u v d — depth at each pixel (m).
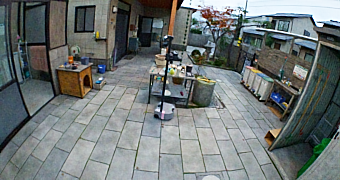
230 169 1.477
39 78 2.678
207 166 1.526
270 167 1.440
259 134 2.167
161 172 1.387
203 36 12.185
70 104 2.183
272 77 3.791
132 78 3.758
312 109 1.492
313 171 0.787
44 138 1.309
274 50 3.499
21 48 2.148
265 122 2.548
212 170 1.467
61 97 2.300
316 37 9.371
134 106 2.559
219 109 2.884
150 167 1.430
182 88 3.075
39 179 0.773
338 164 0.466
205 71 5.413
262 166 1.479
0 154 0.628
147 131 2.008
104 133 1.782
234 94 3.740
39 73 2.617
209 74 5.127
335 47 0.740
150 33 8.423
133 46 5.998
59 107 2.013
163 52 5.942
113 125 1.980
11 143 0.901
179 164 1.527
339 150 0.527
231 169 1.476
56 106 2.011
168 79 4.061
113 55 4.070
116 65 4.594
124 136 1.822
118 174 1.250
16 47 2.128
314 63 1.108
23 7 1.780
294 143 1.814
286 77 3.140
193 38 12.262
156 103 2.780
